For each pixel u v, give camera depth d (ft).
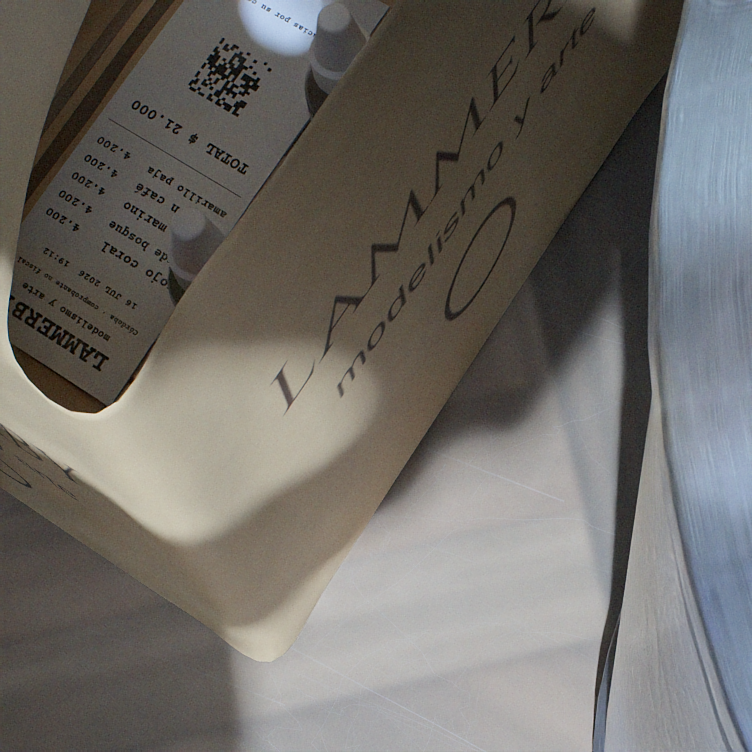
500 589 1.801
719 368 0.594
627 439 1.830
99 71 1.914
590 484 1.821
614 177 1.883
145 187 1.878
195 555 1.387
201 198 1.875
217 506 1.353
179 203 1.875
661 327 0.612
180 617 1.798
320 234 1.253
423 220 1.439
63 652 1.792
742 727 0.587
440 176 1.418
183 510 1.294
